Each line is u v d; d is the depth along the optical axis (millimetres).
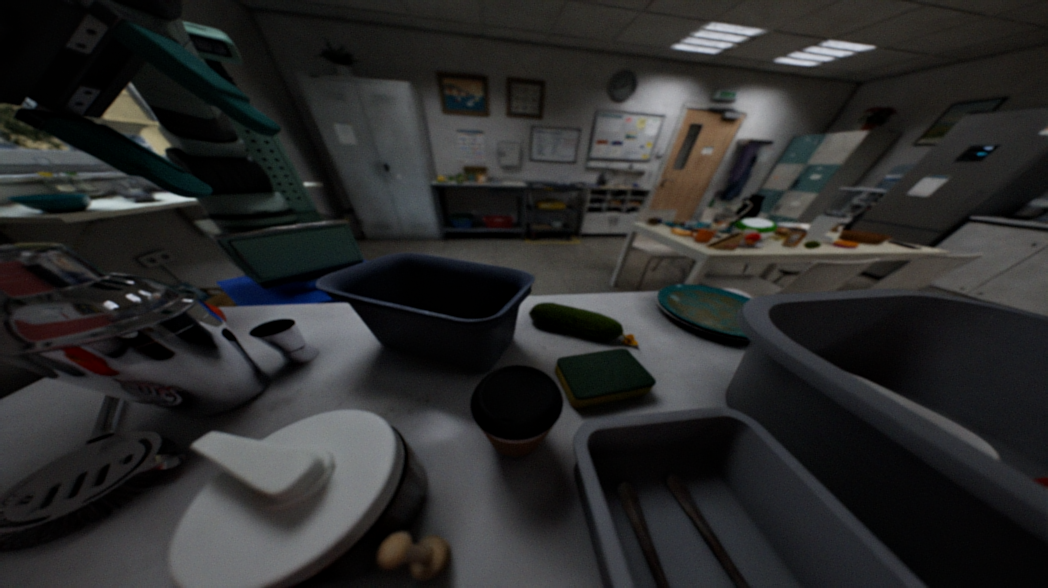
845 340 296
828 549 140
